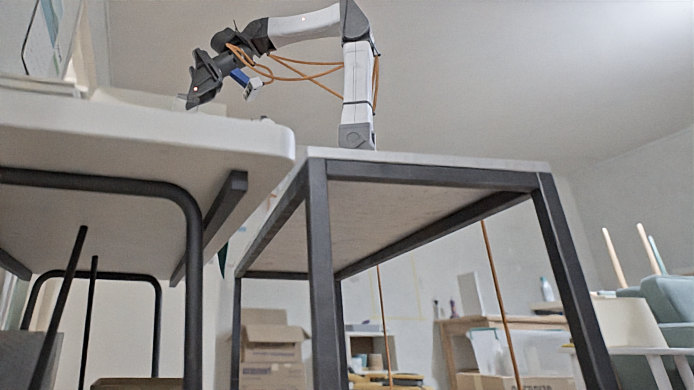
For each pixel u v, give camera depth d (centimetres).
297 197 68.3
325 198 57.4
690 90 376.3
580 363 54.2
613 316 165.5
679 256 432.6
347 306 422.9
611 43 321.0
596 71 352.9
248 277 145.9
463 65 348.0
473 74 359.0
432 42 322.8
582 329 54.3
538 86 373.7
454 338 433.5
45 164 59.1
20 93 50.8
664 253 445.4
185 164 58.3
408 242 100.1
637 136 456.6
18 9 130.5
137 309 241.6
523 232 508.8
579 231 528.4
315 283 52.4
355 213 84.4
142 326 238.6
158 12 298.6
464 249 480.6
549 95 386.5
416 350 419.6
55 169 60.7
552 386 194.8
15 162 58.6
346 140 85.0
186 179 63.4
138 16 302.6
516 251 495.1
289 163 57.4
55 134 50.7
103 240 100.6
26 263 130.5
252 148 54.6
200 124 54.4
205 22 306.9
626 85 370.6
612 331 164.0
